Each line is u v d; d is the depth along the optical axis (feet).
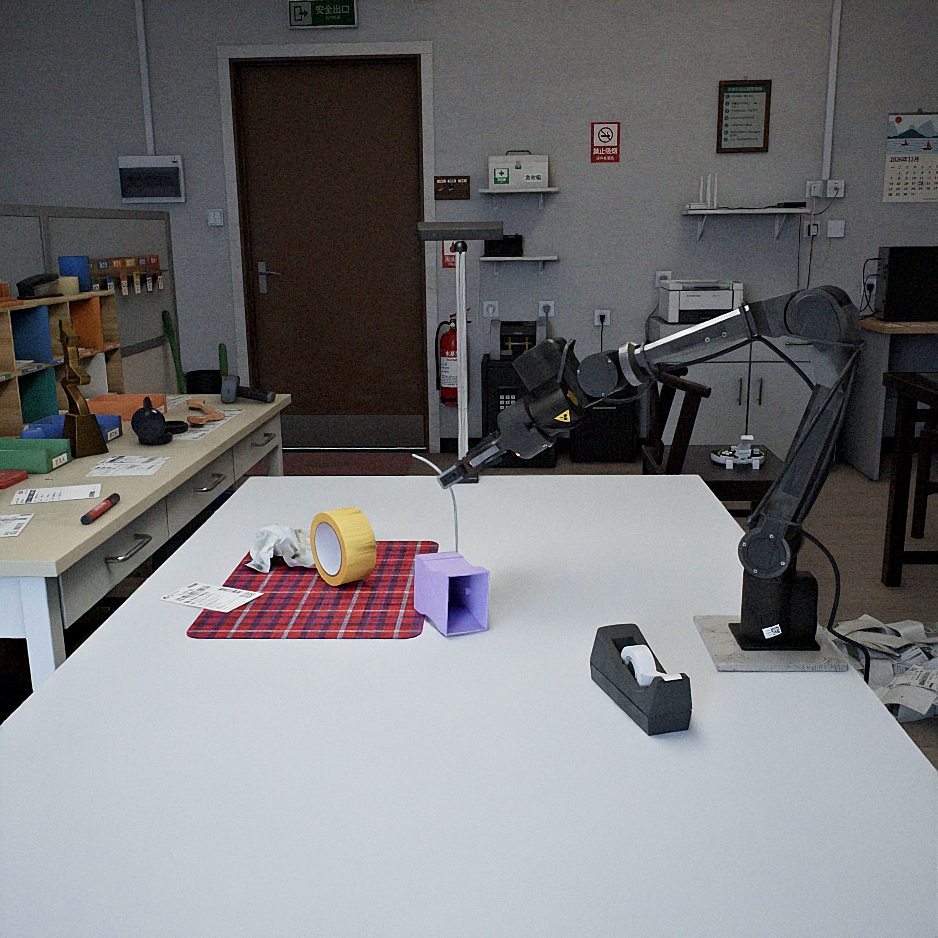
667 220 17.155
